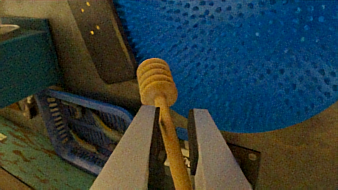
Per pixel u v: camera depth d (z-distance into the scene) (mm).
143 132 92
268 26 236
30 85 498
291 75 252
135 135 90
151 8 300
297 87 257
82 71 514
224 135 388
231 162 79
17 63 467
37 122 752
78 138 622
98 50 408
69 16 462
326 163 317
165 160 436
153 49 330
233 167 77
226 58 273
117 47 352
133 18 330
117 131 523
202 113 109
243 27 247
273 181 375
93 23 380
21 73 477
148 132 92
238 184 70
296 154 335
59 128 688
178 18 280
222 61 277
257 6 232
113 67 390
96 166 591
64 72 552
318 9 214
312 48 229
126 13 337
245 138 369
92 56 440
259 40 246
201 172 77
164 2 284
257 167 375
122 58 354
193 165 87
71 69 532
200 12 263
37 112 709
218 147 86
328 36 220
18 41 461
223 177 73
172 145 104
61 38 504
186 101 336
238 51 262
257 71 264
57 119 670
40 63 508
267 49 247
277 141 342
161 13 293
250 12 238
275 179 372
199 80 309
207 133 94
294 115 280
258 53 253
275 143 345
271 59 251
